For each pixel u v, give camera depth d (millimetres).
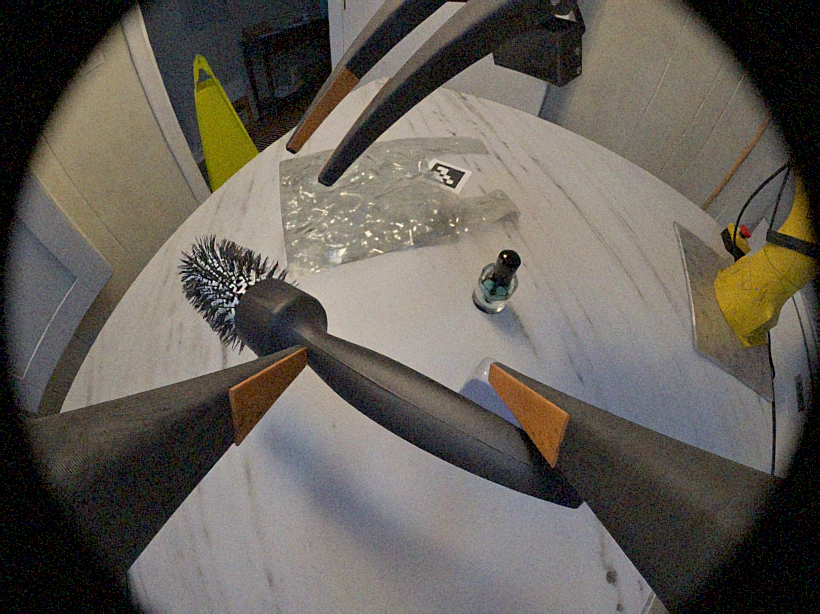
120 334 284
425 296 342
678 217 494
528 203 438
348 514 226
